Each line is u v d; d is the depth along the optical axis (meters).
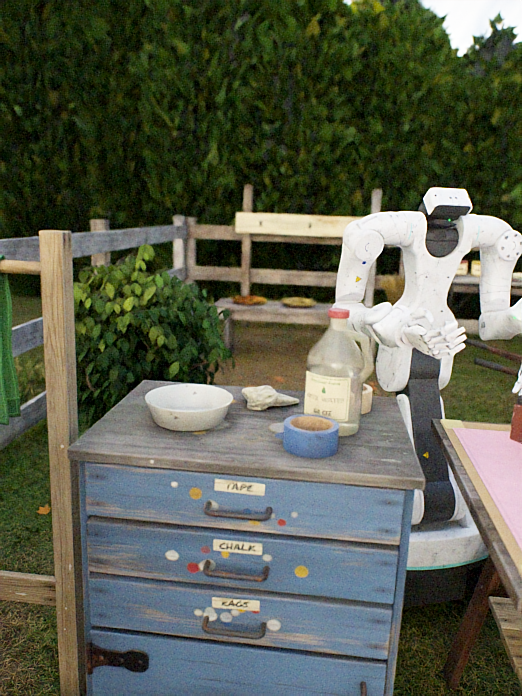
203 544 1.097
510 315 1.614
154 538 1.107
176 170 6.815
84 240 3.728
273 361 5.045
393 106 6.833
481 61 6.923
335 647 1.114
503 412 3.953
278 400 1.343
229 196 6.997
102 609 1.156
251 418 1.280
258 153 6.739
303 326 6.415
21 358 4.827
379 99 6.727
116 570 1.132
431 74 6.961
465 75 6.980
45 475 2.777
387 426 1.264
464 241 1.778
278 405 1.358
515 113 6.361
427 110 6.911
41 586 1.433
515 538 0.989
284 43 6.775
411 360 1.873
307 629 1.112
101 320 2.466
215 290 7.457
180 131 6.802
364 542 1.084
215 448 1.112
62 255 1.227
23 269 1.255
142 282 2.443
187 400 1.328
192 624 1.139
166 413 1.170
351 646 1.109
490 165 6.462
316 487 1.046
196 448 1.109
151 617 1.147
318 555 1.075
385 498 1.035
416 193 6.717
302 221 6.103
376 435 1.210
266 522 1.072
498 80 6.470
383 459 1.092
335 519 1.055
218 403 1.304
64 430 1.315
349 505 1.046
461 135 6.377
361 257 1.734
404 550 1.072
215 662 1.152
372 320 1.572
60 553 1.388
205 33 6.723
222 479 1.063
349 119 6.977
